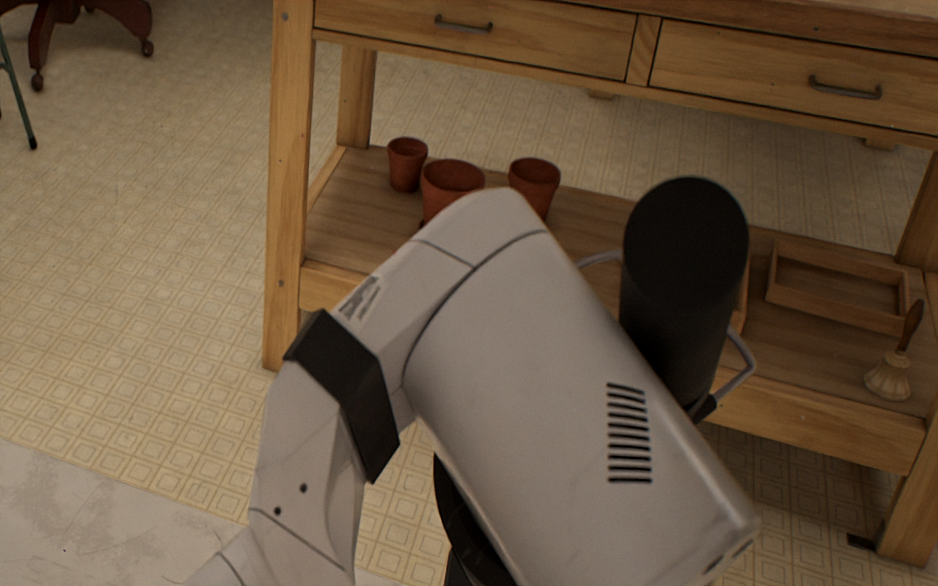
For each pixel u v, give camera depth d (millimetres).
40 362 2557
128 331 2645
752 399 2027
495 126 3447
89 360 2559
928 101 1679
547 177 2462
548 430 299
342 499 358
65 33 4093
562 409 298
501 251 317
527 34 1904
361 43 2047
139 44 4000
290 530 314
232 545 332
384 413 346
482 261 318
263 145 3375
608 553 286
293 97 2163
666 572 278
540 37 1896
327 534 310
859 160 3238
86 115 3556
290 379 327
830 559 2054
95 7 3839
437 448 348
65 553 1008
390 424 357
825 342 2112
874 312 2121
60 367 2541
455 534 385
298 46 2107
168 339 2617
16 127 3498
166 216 3057
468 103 3577
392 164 2560
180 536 1022
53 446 2332
